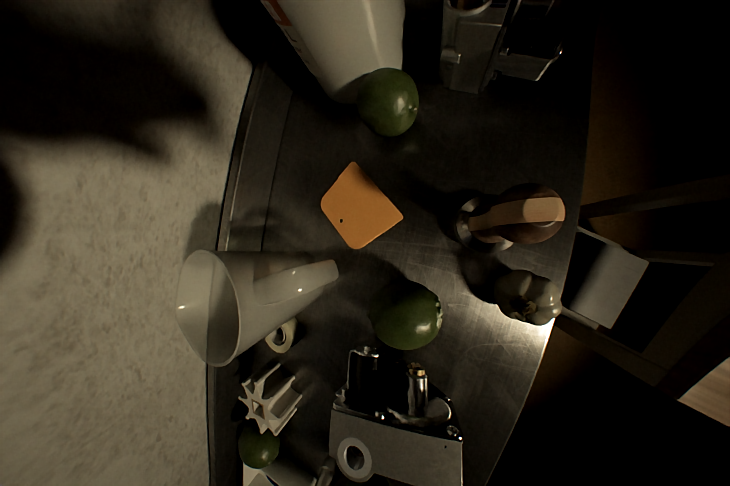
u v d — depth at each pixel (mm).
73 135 112
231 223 218
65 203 115
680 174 553
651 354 207
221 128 232
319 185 238
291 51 237
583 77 136
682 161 551
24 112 96
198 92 193
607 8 636
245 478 239
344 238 219
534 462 686
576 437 636
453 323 175
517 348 154
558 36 105
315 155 242
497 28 107
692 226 539
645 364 207
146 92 148
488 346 163
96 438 146
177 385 225
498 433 153
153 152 169
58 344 120
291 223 253
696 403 174
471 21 111
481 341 165
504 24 104
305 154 248
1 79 91
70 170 114
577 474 626
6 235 98
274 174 268
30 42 95
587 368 645
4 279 100
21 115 95
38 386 116
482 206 153
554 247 146
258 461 203
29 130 98
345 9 114
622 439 583
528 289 127
